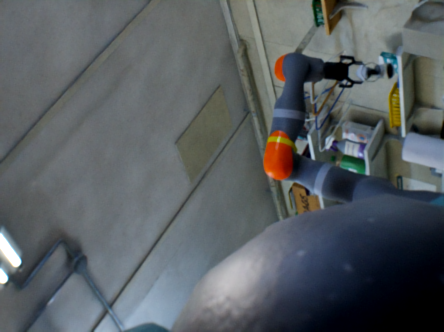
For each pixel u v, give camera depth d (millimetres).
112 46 3100
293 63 2831
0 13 2517
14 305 2854
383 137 3848
